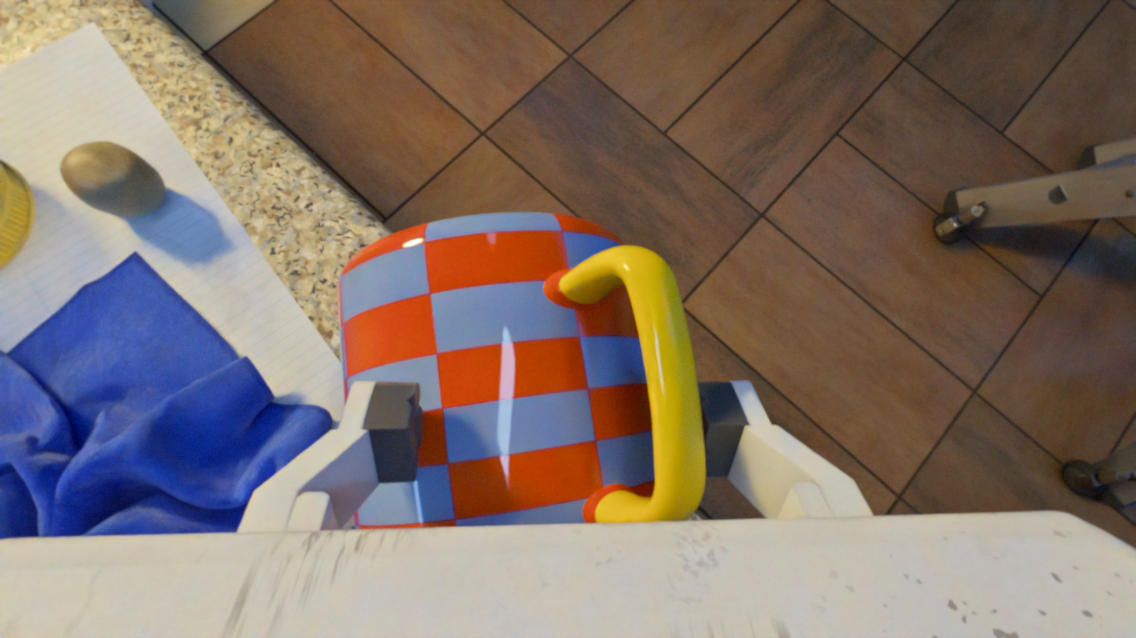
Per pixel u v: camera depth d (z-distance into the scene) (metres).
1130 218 1.485
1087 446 1.330
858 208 1.440
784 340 1.343
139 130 0.398
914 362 1.351
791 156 1.463
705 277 1.371
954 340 1.371
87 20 0.416
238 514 0.338
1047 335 1.391
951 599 0.095
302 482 0.114
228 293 0.374
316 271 0.382
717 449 0.140
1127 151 1.383
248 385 0.336
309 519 0.107
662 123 1.462
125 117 0.399
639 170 1.425
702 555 0.098
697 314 1.345
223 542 0.095
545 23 1.511
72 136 0.393
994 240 1.444
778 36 1.550
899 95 1.530
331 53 1.447
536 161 1.413
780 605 0.092
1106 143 1.440
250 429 0.350
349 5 1.485
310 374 0.365
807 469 0.125
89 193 0.340
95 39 0.412
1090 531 0.107
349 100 1.419
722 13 1.556
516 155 1.413
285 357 0.367
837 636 0.089
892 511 1.264
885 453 1.295
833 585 0.095
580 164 1.419
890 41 1.571
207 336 0.364
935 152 1.495
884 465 1.288
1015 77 1.569
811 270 1.391
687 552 0.098
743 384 0.147
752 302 1.361
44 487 0.302
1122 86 1.586
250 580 0.089
